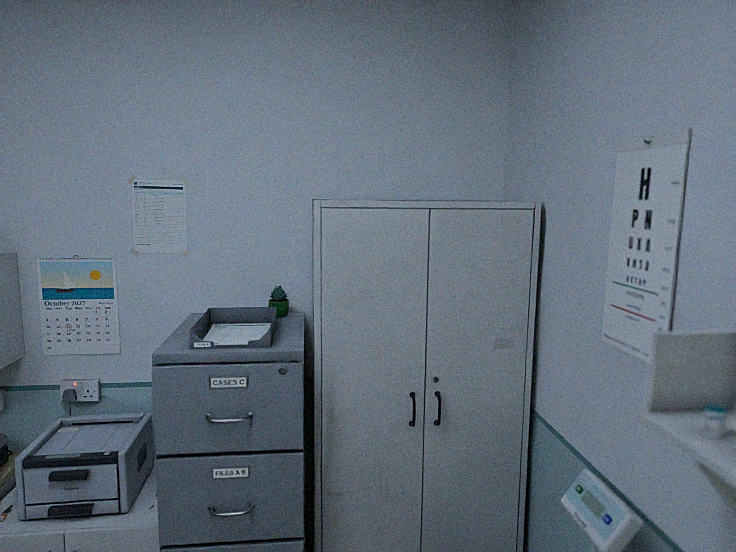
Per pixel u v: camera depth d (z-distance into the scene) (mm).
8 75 2111
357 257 1888
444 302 1945
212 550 1807
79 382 2274
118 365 2316
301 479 1805
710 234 1173
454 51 2276
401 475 2025
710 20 1175
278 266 2328
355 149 2291
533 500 2095
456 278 1937
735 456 908
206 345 1773
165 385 1710
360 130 2282
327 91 2244
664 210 1305
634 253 1422
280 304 2217
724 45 1136
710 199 1172
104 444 2040
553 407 1917
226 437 1756
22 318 2247
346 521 2028
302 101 2240
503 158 2364
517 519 2104
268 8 2174
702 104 1196
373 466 2008
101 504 1941
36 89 2128
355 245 1881
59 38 2111
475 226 1917
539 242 2022
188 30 2155
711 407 983
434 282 1931
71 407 2321
